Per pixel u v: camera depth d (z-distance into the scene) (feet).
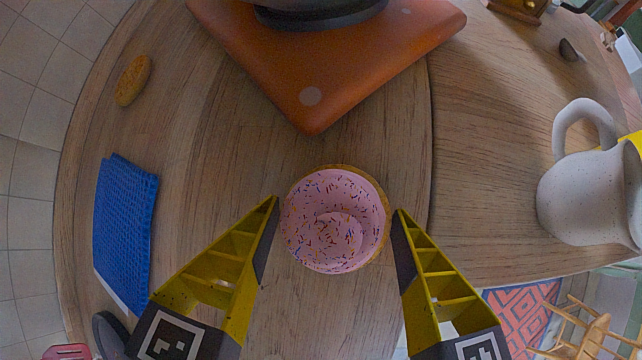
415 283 0.232
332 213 0.307
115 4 0.625
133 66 0.675
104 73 0.783
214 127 0.565
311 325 0.438
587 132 0.377
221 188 0.528
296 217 0.312
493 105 0.466
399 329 0.408
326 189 0.320
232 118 0.561
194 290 0.199
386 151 0.488
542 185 0.373
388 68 0.422
